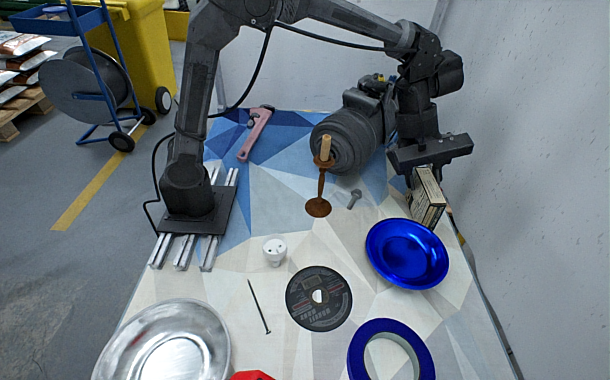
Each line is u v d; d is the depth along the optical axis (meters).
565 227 0.371
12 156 1.765
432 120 0.527
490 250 0.518
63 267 1.271
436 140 0.501
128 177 1.689
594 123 0.345
